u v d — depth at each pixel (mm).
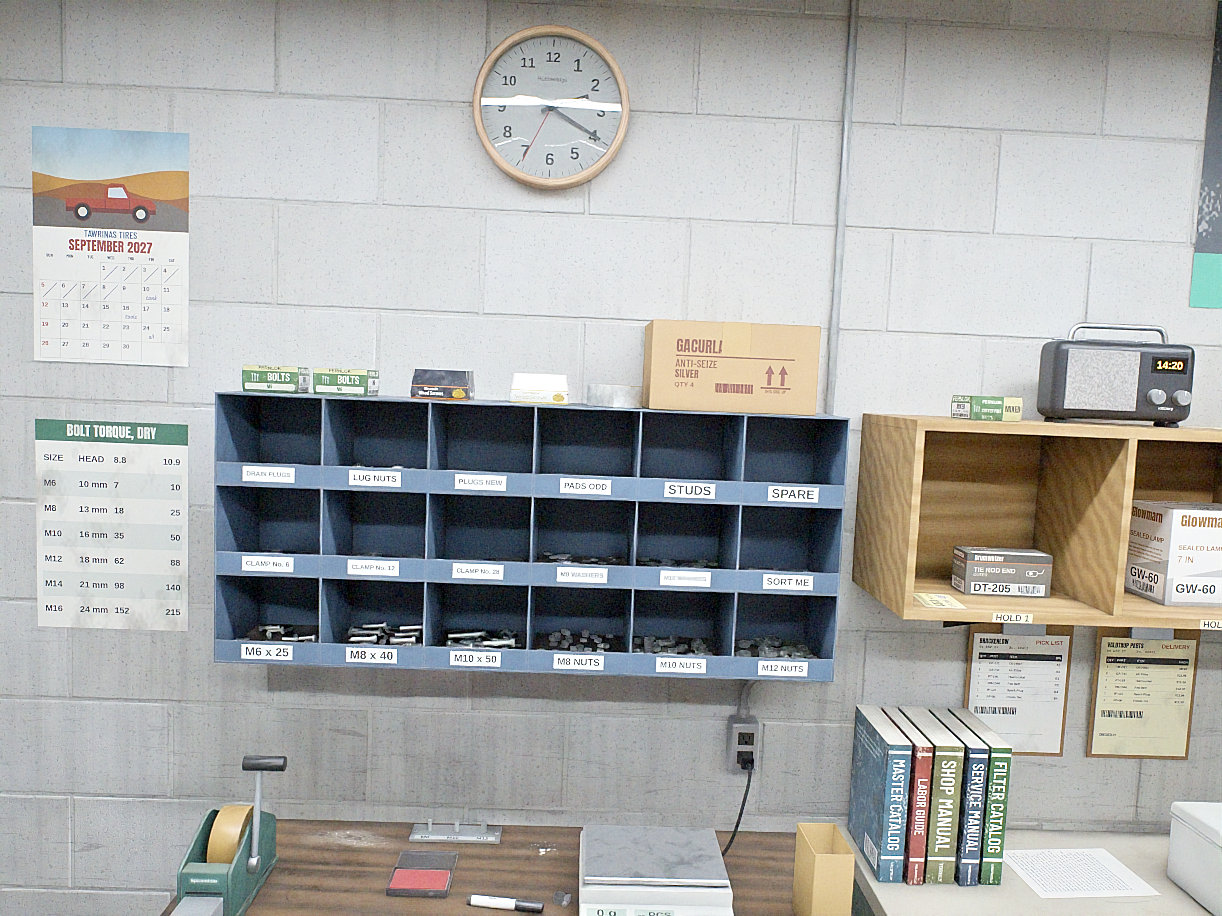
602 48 1707
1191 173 1803
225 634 1649
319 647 1611
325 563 1598
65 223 1748
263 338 1781
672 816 1890
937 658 1876
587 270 1787
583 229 1780
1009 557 1678
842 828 1878
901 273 1805
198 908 1447
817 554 1772
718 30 1754
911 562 1546
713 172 1777
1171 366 1645
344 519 1742
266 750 1853
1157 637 1859
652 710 1868
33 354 1772
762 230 1790
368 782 1870
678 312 1799
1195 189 1809
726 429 1789
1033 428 1531
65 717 1836
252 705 1849
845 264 1800
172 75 1733
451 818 1877
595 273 1788
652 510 1825
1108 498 1591
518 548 1824
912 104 1776
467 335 1791
